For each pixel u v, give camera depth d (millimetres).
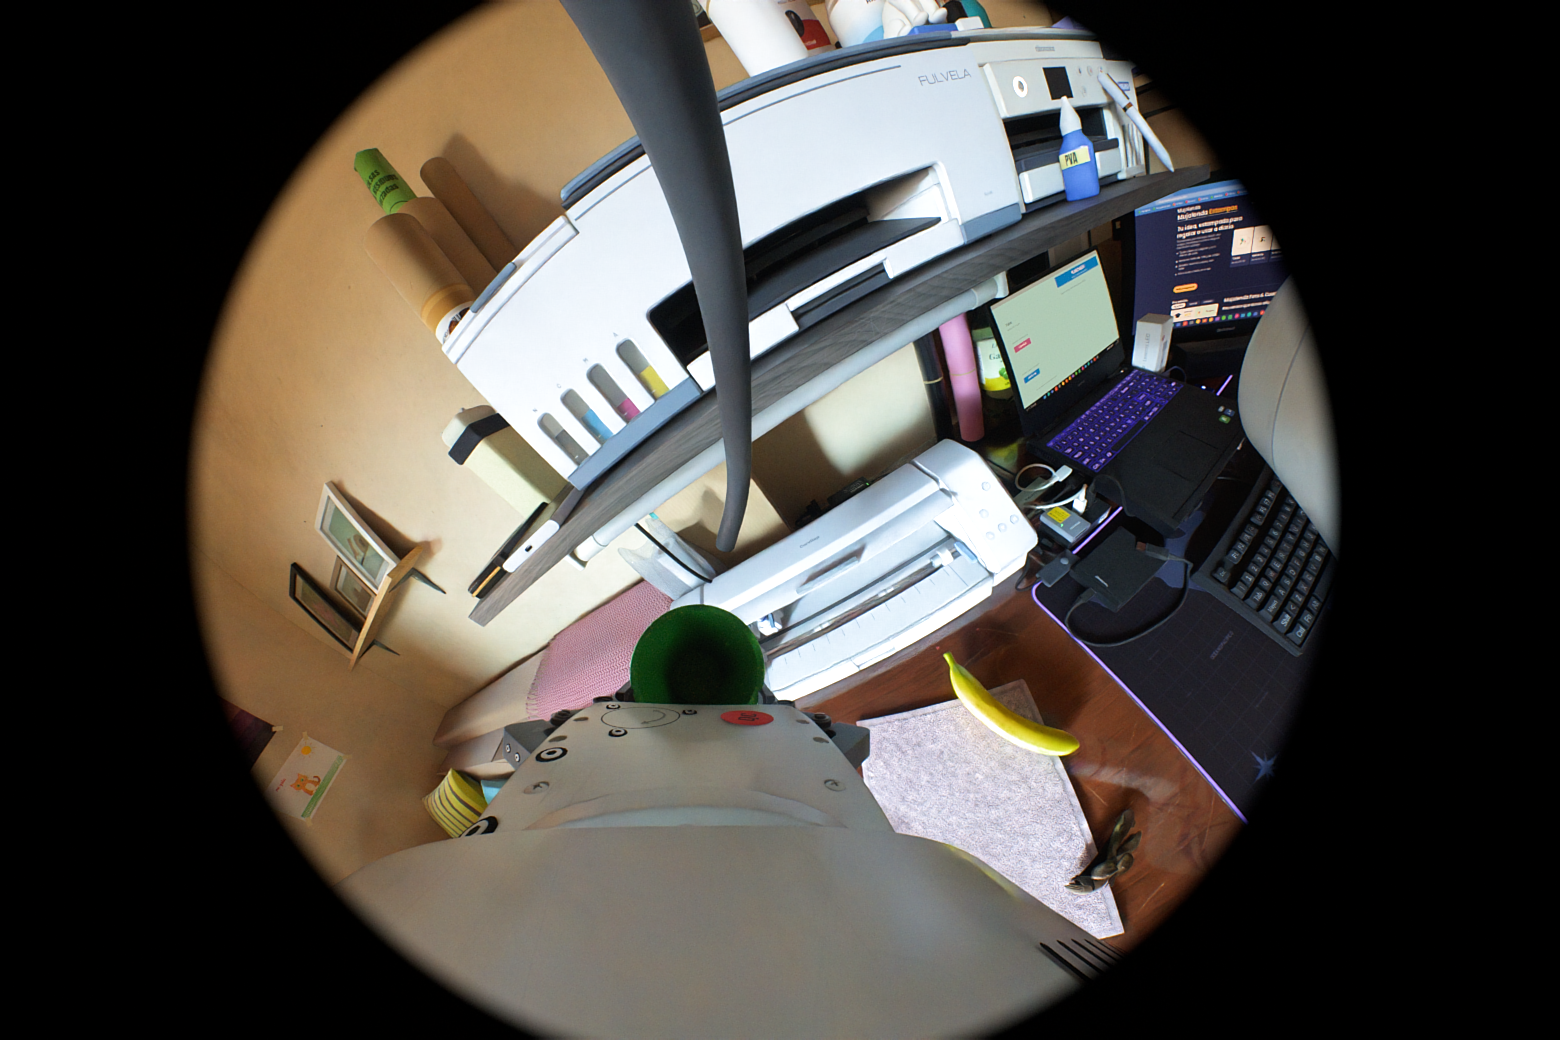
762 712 100
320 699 488
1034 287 310
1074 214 108
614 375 155
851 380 575
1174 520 202
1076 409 377
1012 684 253
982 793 196
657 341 151
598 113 233
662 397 171
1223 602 138
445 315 210
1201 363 253
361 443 372
